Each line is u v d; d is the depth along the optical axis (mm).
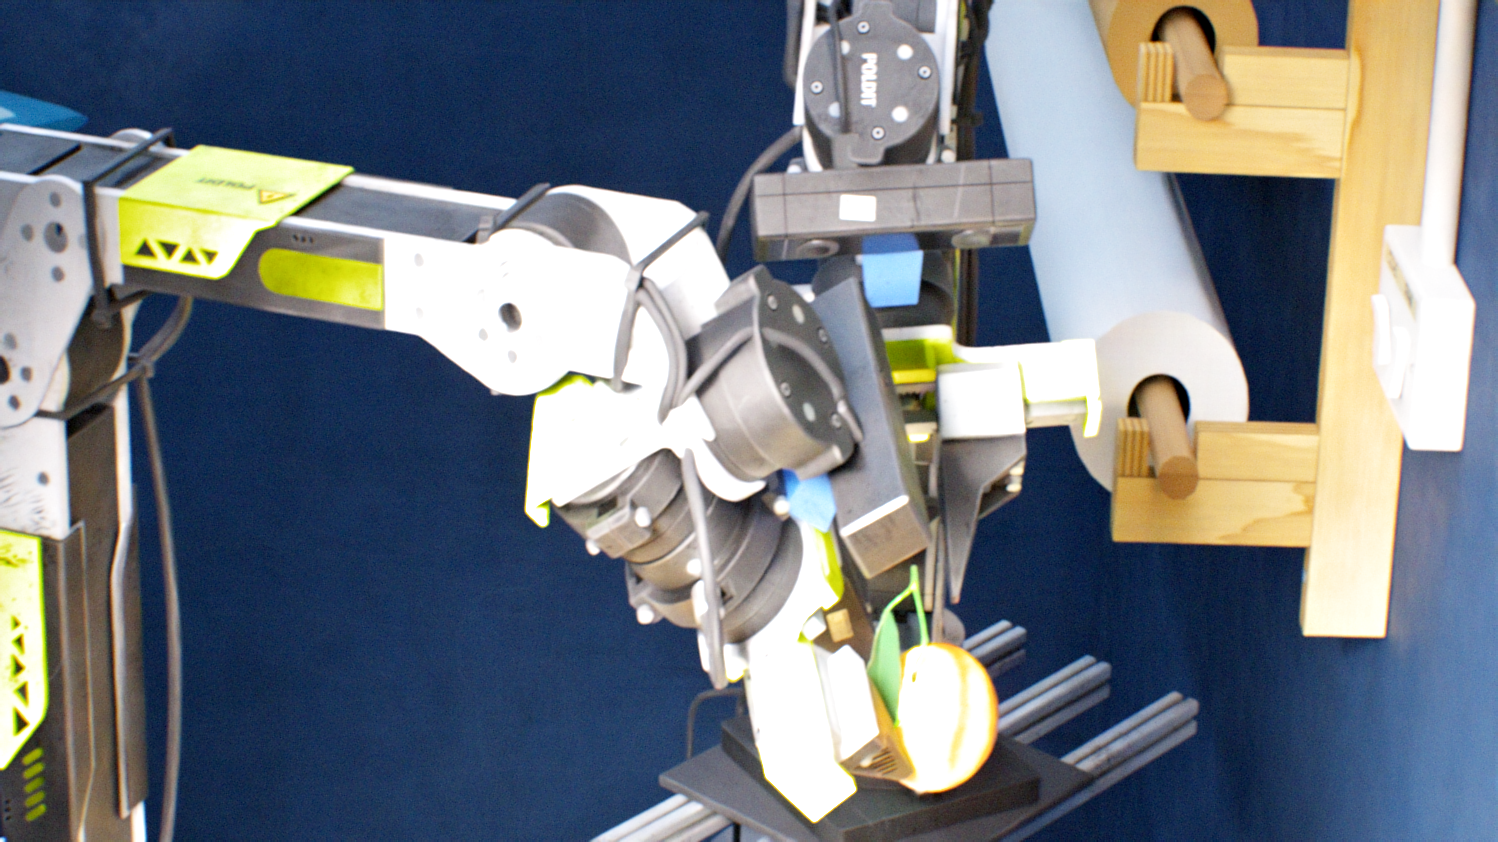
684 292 1385
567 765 3671
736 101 3456
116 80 3439
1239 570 2658
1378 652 2111
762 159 1593
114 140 1483
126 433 1519
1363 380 2038
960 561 1538
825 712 1411
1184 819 2915
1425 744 1968
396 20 3426
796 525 1437
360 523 3585
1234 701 2665
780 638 1415
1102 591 3538
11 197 1438
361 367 3534
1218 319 2133
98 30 3424
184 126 3455
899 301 1551
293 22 3425
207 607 3611
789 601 1423
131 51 3431
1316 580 2076
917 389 1564
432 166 3471
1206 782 2797
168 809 1577
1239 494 2059
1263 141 1994
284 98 3448
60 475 1470
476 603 3614
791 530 1429
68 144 1481
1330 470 2055
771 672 1408
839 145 1532
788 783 1382
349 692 3643
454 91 3448
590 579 3608
